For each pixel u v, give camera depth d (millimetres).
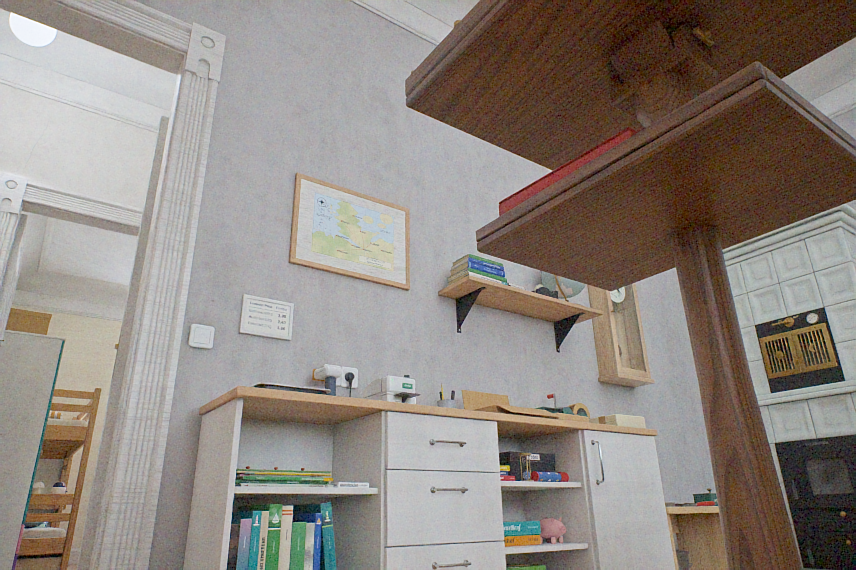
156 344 1931
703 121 413
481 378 2742
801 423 3292
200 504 1751
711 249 549
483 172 3231
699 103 418
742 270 3781
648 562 2410
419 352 2578
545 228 557
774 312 3572
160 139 2505
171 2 2405
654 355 3639
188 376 1976
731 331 519
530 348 3003
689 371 3816
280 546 1628
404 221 2753
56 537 5070
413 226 2796
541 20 616
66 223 6106
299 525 1674
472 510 1984
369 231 2611
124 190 3787
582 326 3311
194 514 1782
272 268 2289
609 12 608
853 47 3927
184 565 1762
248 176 2356
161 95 4120
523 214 556
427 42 3307
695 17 616
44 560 5010
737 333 521
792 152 446
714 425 501
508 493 2579
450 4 3474
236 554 1556
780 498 468
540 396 2934
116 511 1717
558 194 522
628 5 600
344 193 2597
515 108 749
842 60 4001
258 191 2361
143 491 1775
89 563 1899
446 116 761
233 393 1660
